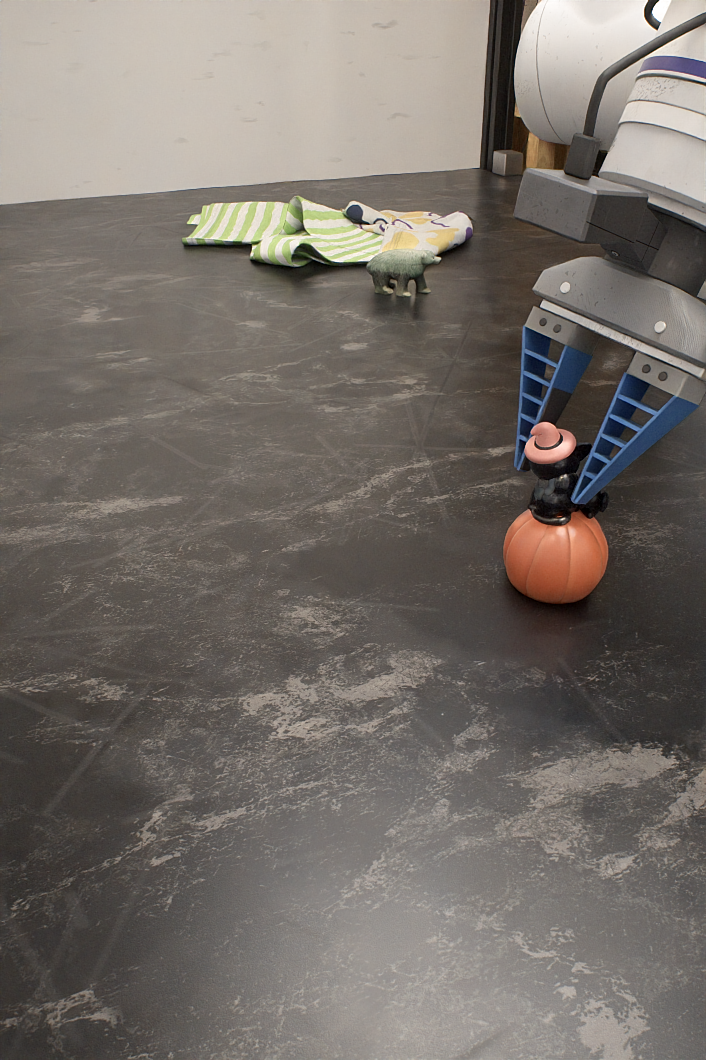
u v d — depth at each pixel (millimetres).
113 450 718
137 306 1020
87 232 1302
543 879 383
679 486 677
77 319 982
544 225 439
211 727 458
